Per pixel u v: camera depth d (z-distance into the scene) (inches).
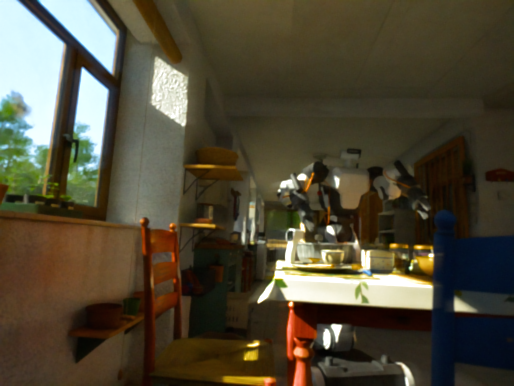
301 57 104.14
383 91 124.27
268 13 84.82
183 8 79.98
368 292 33.49
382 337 125.01
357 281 34.36
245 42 97.62
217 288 99.52
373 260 47.38
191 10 85.04
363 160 224.92
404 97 128.35
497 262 18.76
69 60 67.00
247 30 92.02
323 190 85.14
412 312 35.02
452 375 19.20
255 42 97.40
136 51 89.05
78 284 57.00
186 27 82.87
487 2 77.58
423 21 85.10
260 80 120.26
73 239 55.21
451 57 100.29
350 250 56.80
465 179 130.15
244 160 213.93
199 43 95.37
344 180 79.56
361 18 85.01
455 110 126.55
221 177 94.55
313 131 171.85
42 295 48.41
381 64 105.99
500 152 128.89
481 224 125.54
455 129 141.84
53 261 50.51
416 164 182.13
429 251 165.34
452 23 85.30
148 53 88.64
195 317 98.83
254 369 41.23
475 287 18.91
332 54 101.67
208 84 110.57
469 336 19.19
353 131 168.96
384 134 171.39
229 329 98.56
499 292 18.52
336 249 54.77
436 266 19.61
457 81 114.31
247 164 232.48
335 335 78.65
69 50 67.35
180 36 84.98
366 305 33.26
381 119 151.48
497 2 77.42
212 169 84.33
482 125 131.10
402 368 72.79
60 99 65.68
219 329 97.68
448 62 103.04
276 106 133.28
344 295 33.64
